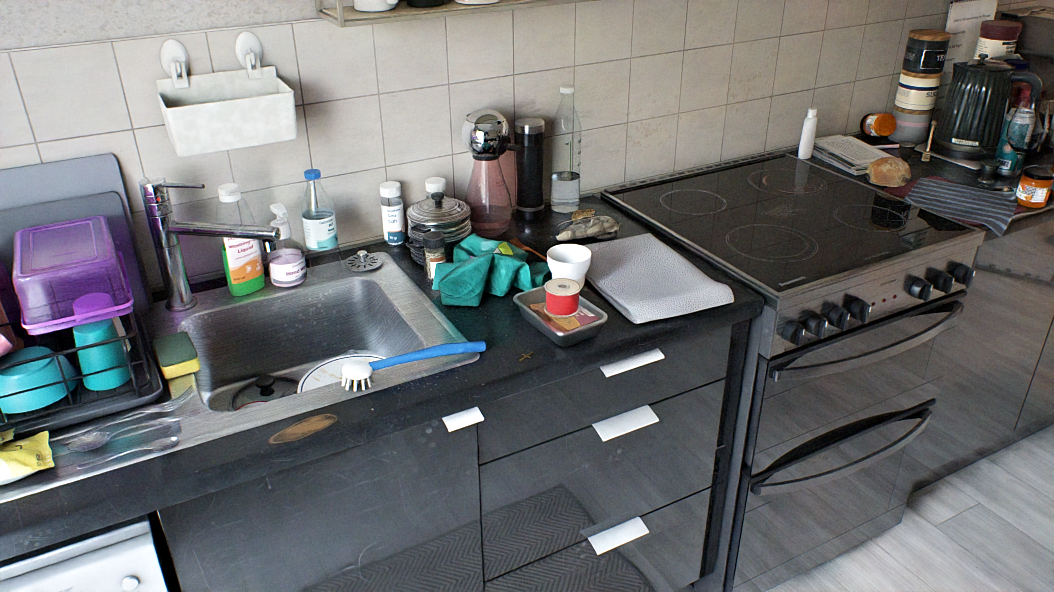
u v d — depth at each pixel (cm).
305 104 160.4
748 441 174.3
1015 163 207.0
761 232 178.8
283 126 147.1
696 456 171.8
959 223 181.7
